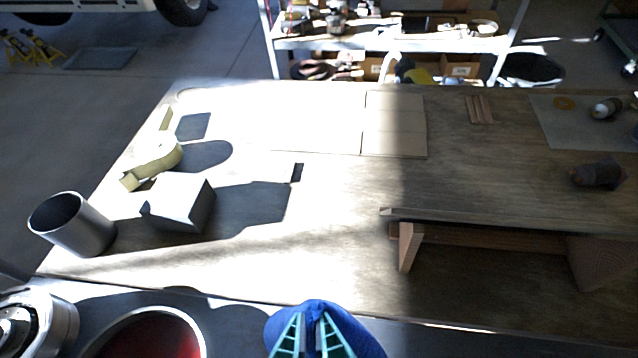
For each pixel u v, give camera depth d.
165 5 2.673
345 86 1.020
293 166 0.802
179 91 1.051
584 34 2.744
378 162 0.807
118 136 2.248
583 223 0.361
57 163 2.111
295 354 0.104
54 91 2.657
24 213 1.862
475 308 0.574
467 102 0.926
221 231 0.706
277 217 0.721
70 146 2.210
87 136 2.267
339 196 0.748
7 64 2.992
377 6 1.998
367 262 0.641
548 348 0.528
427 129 0.873
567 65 2.475
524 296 0.582
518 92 0.951
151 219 0.678
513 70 2.437
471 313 0.569
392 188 0.753
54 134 2.302
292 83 1.047
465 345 0.537
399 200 0.731
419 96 0.954
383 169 0.792
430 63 2.387
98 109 2.463
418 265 0.630
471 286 0.599
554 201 0.705
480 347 0.534
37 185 1.996
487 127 0.865
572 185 0.729
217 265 0.655
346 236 0.680
